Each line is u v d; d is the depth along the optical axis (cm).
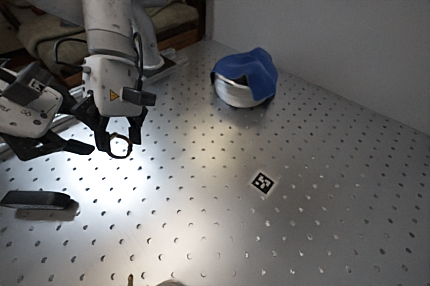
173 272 39.5
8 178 51.0
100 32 26.1
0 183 50.1
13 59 226.4
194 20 193.3
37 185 49.9
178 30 193.9
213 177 53.8
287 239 42.9
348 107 72.7
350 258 40.8
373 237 43.5
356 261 40.4
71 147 26.9
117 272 38.4
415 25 51.7
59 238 42.1
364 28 59.5
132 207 46.8
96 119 29.8
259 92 59.8
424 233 44.3
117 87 29.4
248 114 69.1
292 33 75.7
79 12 28.9
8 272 38.0
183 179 51.9
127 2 27.8
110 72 27.9
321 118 68.5
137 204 47.3
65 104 28.4
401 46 56.1
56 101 26.8
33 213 45.4
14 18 209.8
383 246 42.4
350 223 45.4
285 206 47.7
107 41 26.6
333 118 68.6
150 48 72.4
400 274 39.1
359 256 41.1
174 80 82.3
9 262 39.1
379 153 59.0
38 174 52.0
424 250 42.0
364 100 71.8
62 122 62.3
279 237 43.1
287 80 83.6
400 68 59.1
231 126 65.0
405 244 42.7
